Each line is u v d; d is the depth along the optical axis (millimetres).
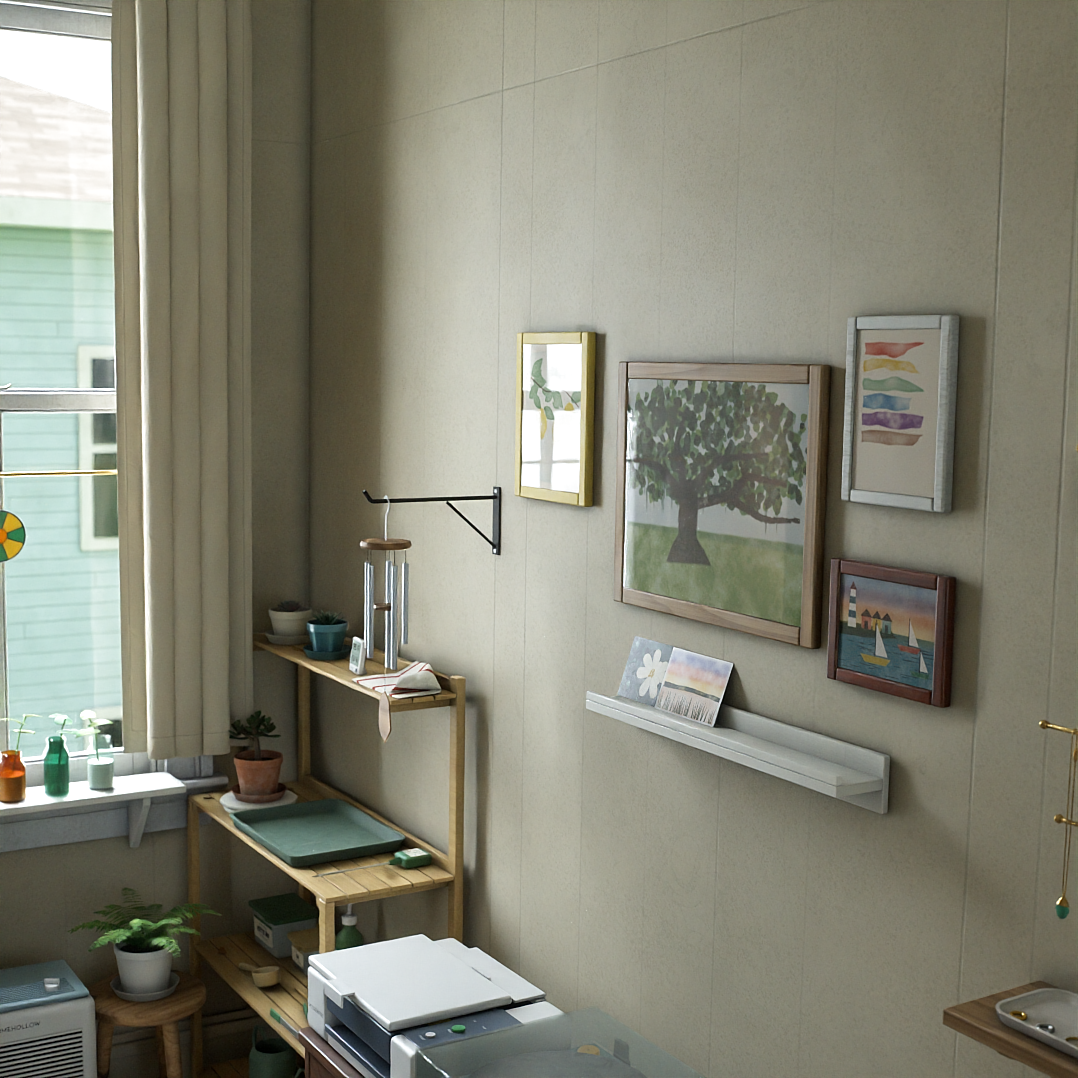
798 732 2204
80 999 3176
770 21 2209
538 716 2847
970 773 1948
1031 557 1850
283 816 3416
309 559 3727
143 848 3588
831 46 2103
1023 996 1772
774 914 2292
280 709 3735
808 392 2157
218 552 3416
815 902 2212
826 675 2172
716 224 2337
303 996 3323
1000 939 1916
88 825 3493
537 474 2785
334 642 3333
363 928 3557
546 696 2819
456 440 3068
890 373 2019
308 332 3669
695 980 2467
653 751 2539
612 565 2618
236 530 3488
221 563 3423
